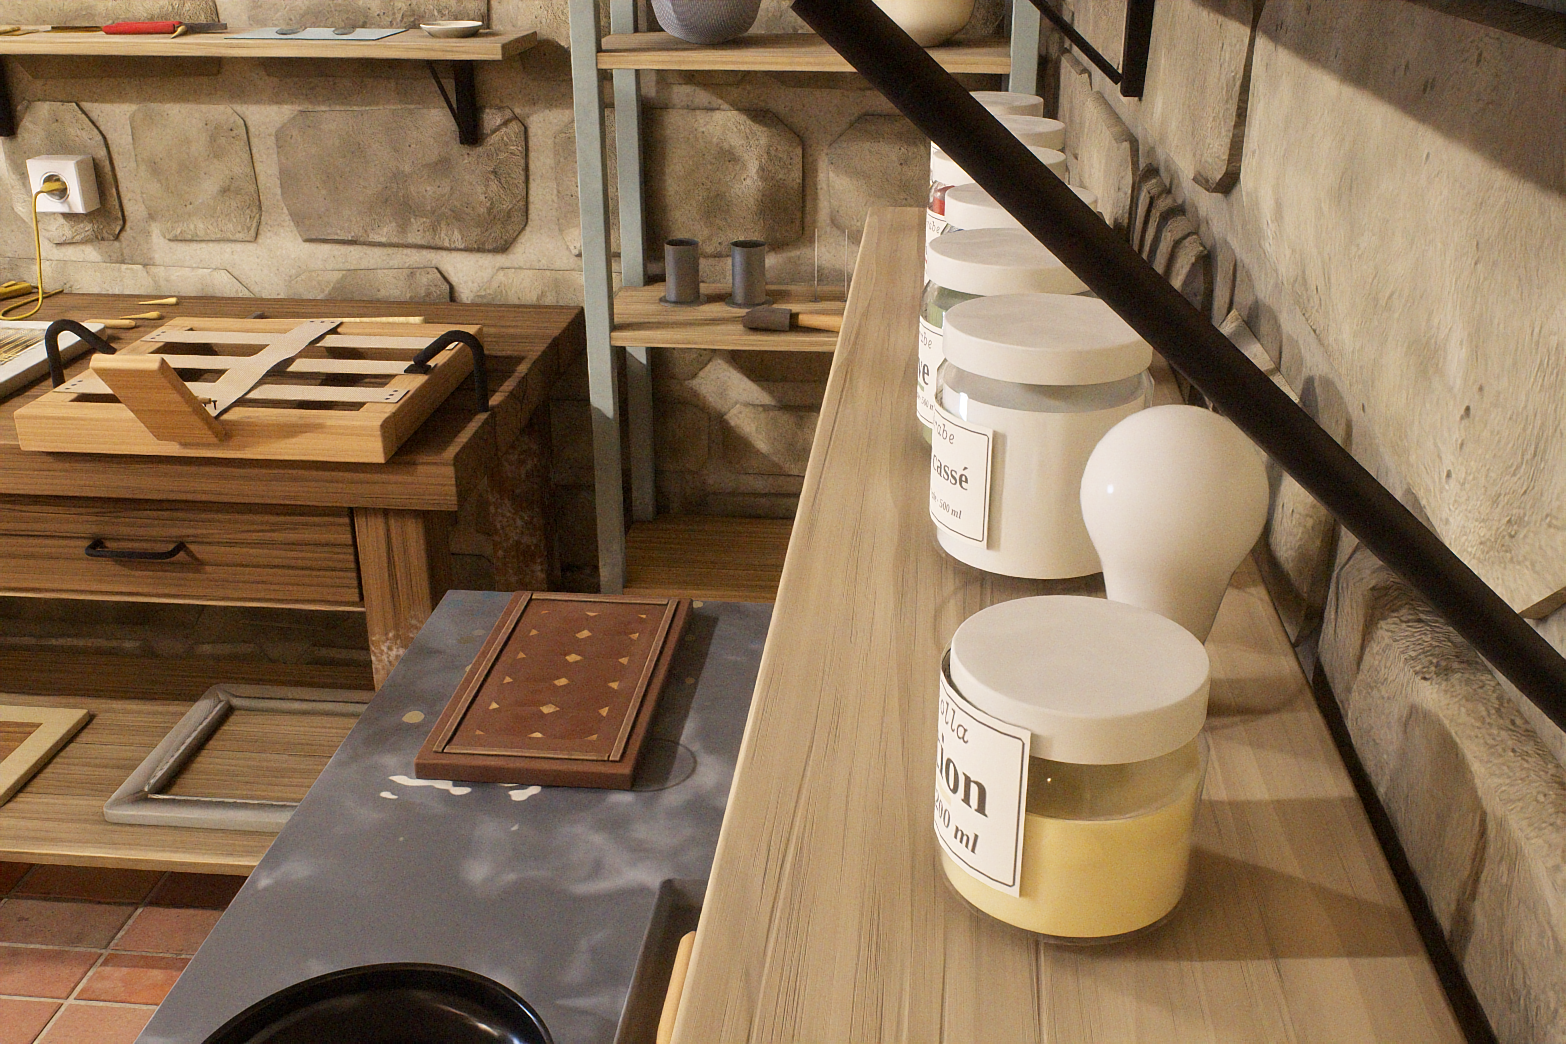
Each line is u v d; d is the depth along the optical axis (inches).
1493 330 15.97
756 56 78.05
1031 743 14.95
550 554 99.46
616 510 88.72
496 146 93.15
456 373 80.23
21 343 87.85
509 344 87.95
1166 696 14.98
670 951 38.51
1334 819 18.08
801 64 77.99
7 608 109.72
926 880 16.98
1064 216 8.15
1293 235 24.84
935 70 7.98
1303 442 8.51
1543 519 14.83
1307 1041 14.66
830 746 19.57
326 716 99.85
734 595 90.25
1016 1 75.76
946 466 23.75
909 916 16.40
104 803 90.55
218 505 74.88
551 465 98.83
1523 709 16.31
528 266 96.63
